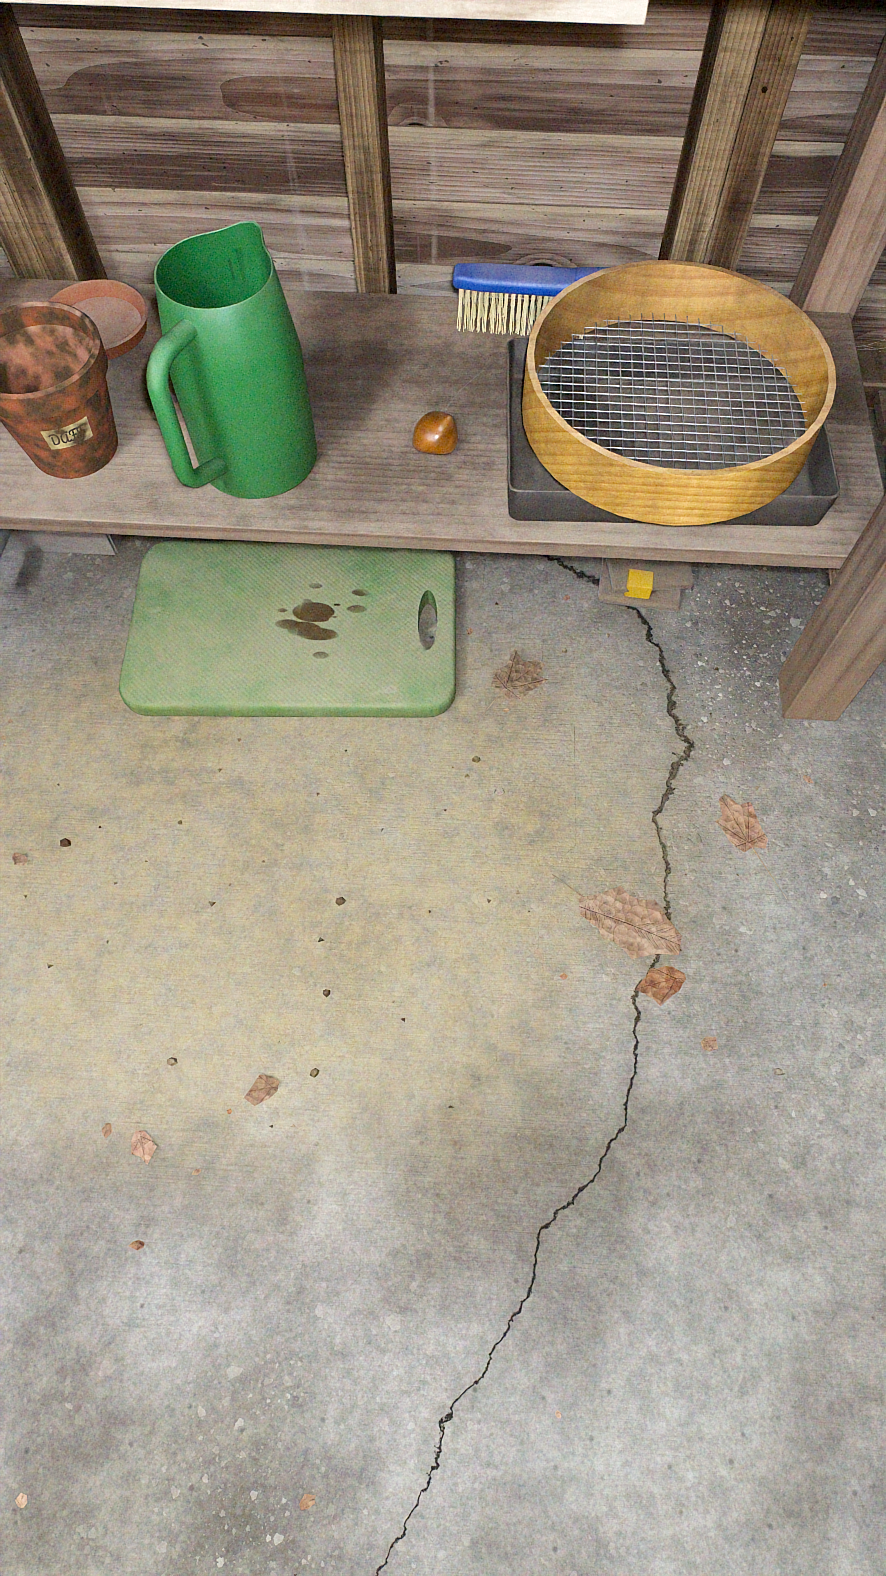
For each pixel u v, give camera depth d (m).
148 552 1.175
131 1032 0.943
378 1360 0.819
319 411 1.029
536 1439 0.794
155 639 1.117
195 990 0.961
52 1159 0.890
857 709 1.112
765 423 1.020
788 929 0.992
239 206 1.206
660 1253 0.857
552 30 1.013
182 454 0.850
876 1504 0.776
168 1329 0.829
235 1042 0.939
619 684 1.126
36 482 0.983
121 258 1.281
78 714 1.105
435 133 1.111
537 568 1.202
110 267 1.295
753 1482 0.782
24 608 1.172
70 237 1.184
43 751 1.083
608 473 0.864
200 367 0.830
